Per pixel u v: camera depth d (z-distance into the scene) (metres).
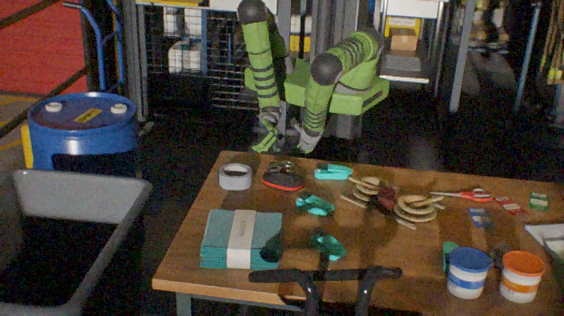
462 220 2.016
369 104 2.481
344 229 1.942
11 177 2.474
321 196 2.116
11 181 2.476
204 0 3.975
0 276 2.416
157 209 3.656
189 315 1.776
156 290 3.017
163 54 5.157
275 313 2.163
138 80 4.423
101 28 4.022
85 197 2.516
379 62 5.114
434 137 4.732
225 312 2.897
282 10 4.074
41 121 2.907
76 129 2.845
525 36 6.273
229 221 1.841
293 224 1.955
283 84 2.503
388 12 4.982
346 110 2.430
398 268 1.560
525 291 1.641
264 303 1.727
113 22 4.148
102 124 2.905
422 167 4.283
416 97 5.468
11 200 2.481
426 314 1.613
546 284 1.736
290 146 4.493
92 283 1.904
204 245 1.733
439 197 2.037
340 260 1.787
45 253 2.633
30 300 2.641
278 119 2.331
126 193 2.489
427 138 4.711
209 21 4.900
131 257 2.384
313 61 2.026
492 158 4.451
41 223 2.582
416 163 4.333
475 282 1.640
